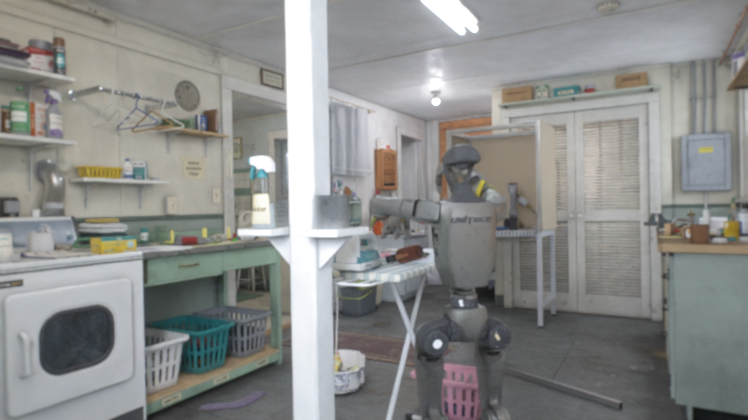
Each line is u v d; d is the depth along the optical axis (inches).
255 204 60.38
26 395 76.29
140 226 127.36
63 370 81.15
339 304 205.90
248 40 144.53
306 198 59.26
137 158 126.87
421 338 64.58
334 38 144.24
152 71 131.00
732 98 169.37
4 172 100.85
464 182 67.44
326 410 60.57
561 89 190.42
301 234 55.76
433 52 159.24
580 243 192.22
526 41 150.20
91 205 116.34
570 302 194.43
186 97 139.60
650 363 132.15
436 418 64.56
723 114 170.72
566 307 195.23
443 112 262.49
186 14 124.46
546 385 116.77
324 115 61.02
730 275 91.33
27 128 96.97
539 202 171.12
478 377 69.42
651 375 123.04
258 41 145.56
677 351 95.77
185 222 139.58
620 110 184.44
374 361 138.46
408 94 218.53
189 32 137.10
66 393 81.45
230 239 135.43
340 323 184.44
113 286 88.75
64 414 82.41
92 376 85.24
